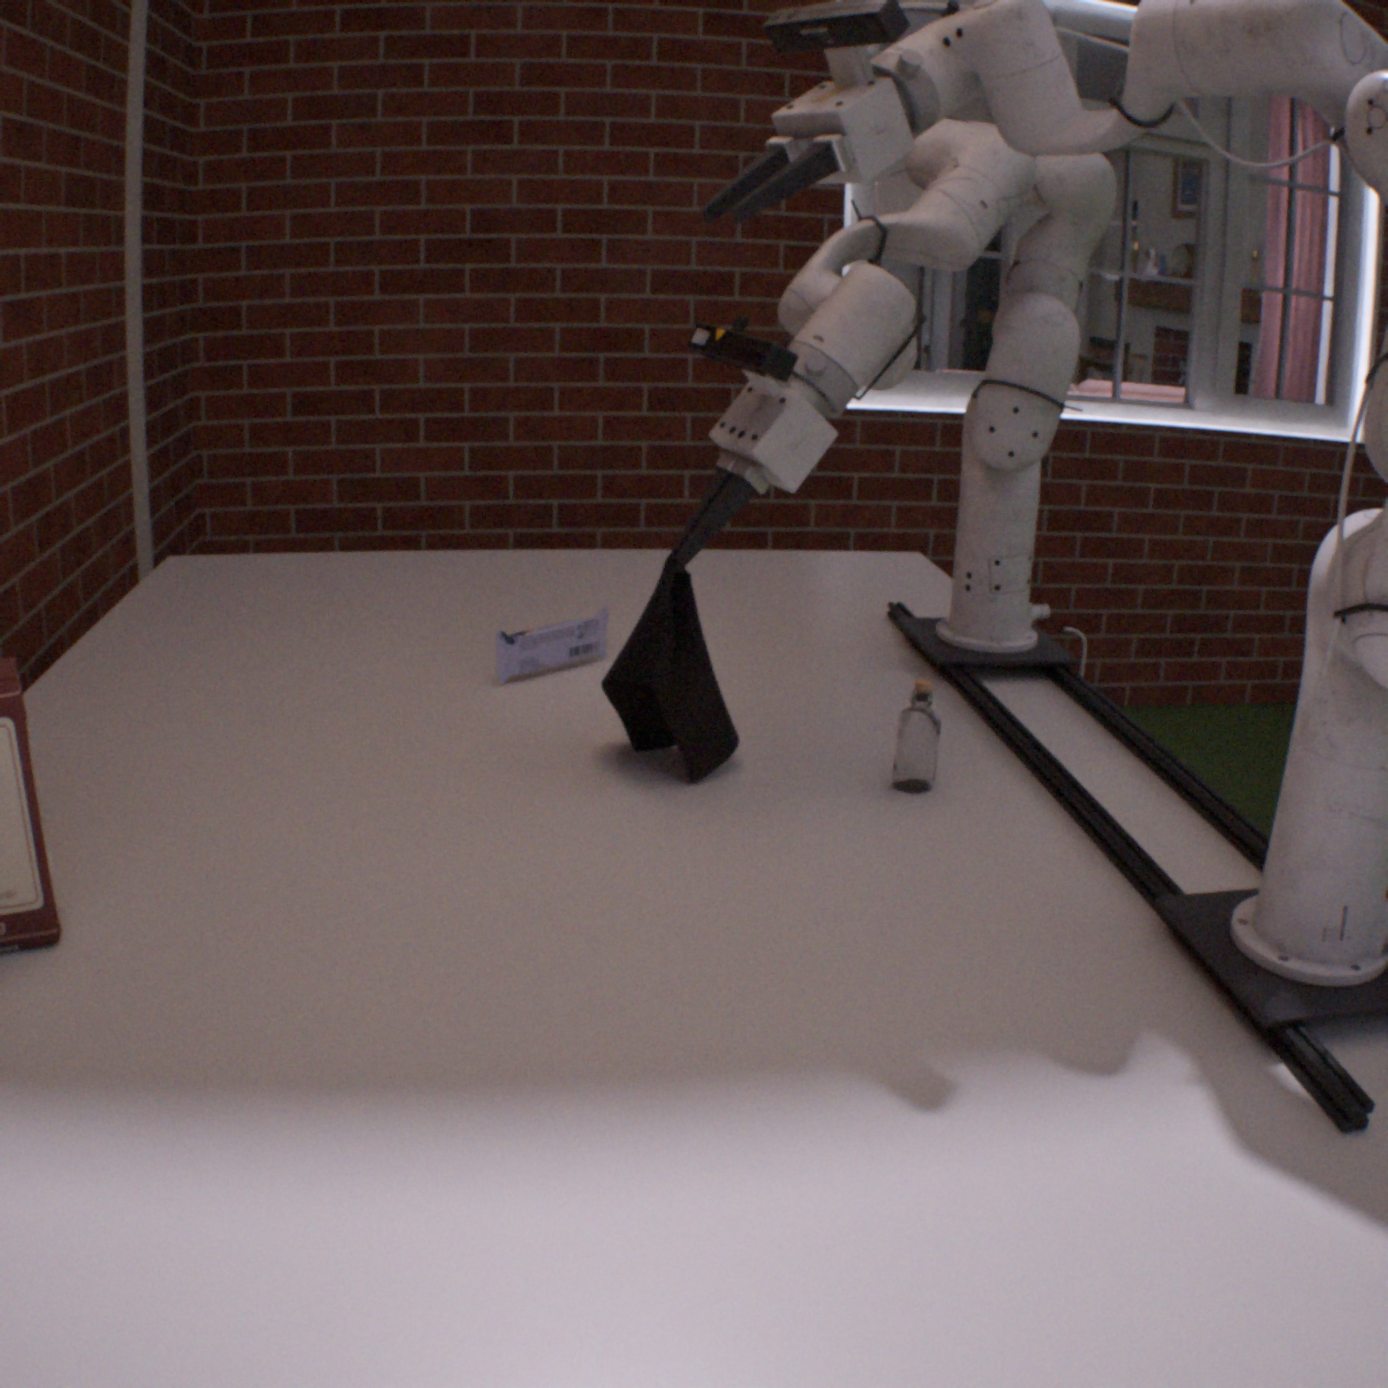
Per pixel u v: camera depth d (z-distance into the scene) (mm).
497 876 990
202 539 3166
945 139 1242
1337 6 692
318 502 3182
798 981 857
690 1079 749
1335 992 781
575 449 3235
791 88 2996
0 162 1678
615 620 1665
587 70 2916
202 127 2818
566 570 1909
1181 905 905
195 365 3017
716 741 1173
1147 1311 554
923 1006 828
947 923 935
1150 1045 778
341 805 1102
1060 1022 807
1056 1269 588
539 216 3025
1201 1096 723
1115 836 1033
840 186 3099
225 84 2791
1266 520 3579
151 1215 600
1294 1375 499
